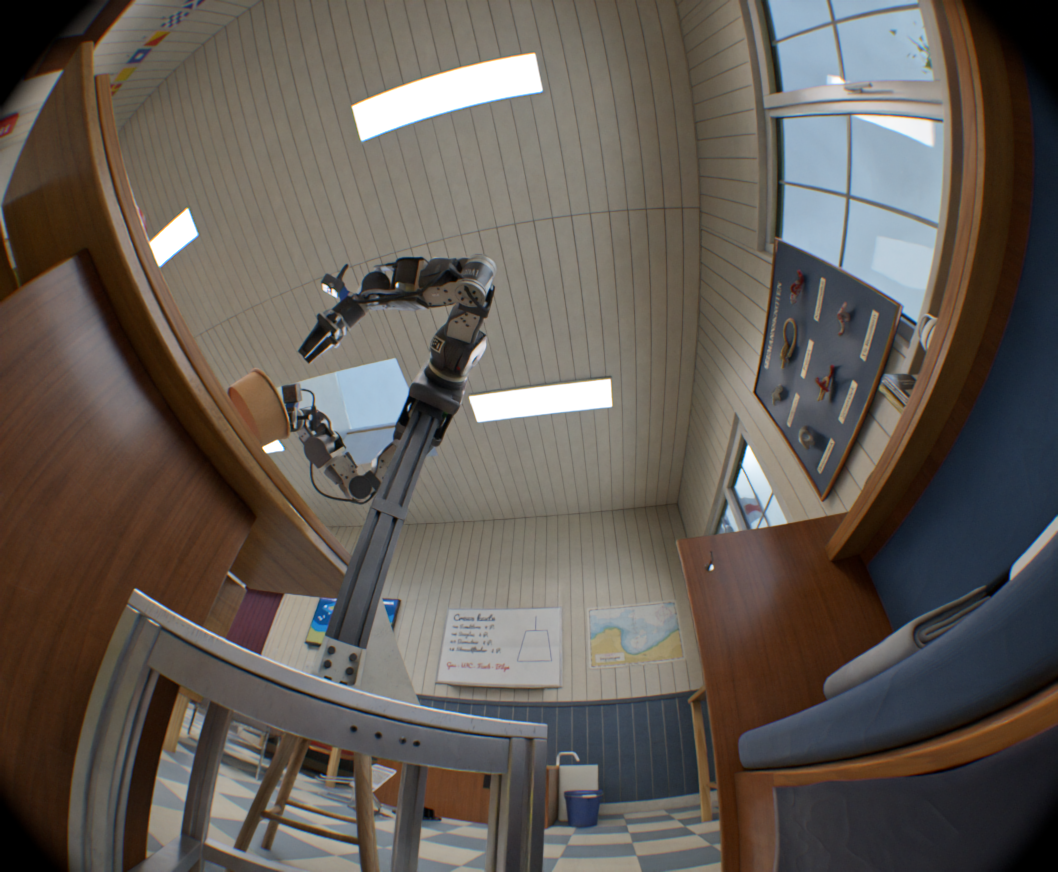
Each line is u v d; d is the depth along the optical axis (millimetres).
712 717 701
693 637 2819
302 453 3615
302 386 3408
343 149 1692
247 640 5055
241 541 461
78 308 186
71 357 187
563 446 3419
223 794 655
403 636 3274
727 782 568
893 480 657
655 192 1908
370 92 1438
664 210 1985
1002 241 224
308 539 543
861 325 839
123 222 190
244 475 437
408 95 1468
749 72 849
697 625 894
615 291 2407
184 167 1478
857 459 980
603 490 3817
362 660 397
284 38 995
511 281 2391
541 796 248
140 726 129
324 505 4237
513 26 1185
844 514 1015
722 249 1811
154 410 321
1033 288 185
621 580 3389
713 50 977
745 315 1730
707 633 869
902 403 622
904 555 654
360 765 572
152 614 178
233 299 2368
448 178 1896
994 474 360
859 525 783
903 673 210
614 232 2120
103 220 164
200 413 359
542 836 218
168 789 424
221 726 355
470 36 1227
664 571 3365
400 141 1701
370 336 2686
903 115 366
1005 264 244
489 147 1762
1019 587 96
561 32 1211
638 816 1658
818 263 977
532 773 263
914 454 595
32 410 138
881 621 717
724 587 956
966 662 130
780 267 1241
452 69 1369
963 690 122
